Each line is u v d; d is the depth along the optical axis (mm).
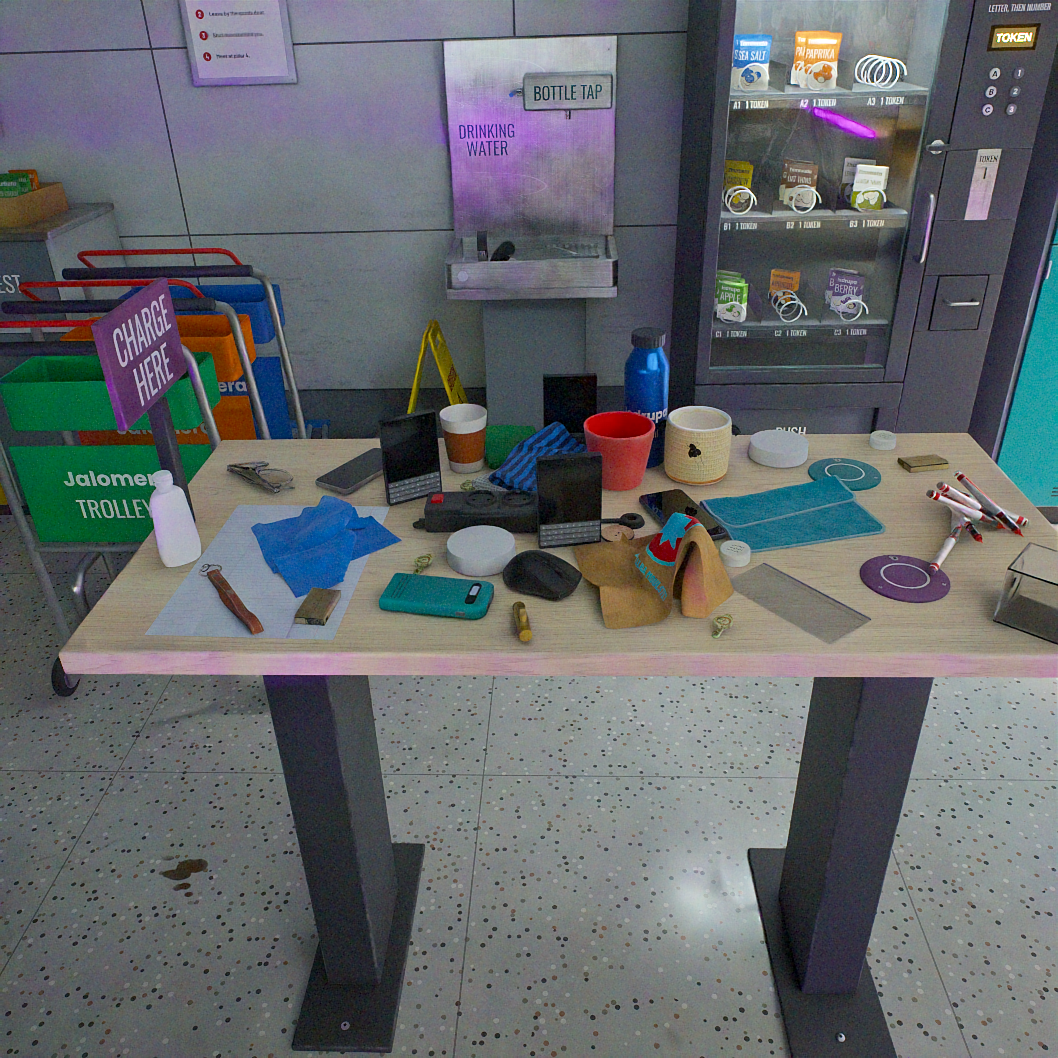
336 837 1545
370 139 3167
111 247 3293
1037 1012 1675
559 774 2220
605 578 1199
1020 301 2794
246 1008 1726
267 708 2459
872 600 1159
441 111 3114
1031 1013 1674
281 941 1848
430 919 1881
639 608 1151
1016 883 1915
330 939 1680
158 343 1276
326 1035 1661
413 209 3277
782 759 2241
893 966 1762
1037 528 1299
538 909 1894
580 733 2341
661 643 1096
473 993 1739
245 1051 1656
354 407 3667
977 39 2317
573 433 1534
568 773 2222
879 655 1067
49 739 2380
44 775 2268
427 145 3169
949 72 2356
